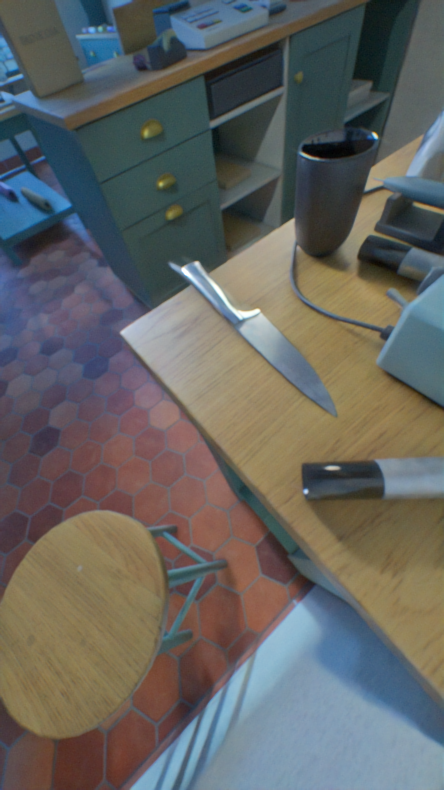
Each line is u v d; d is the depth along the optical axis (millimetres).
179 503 1100
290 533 224
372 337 271
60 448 1316
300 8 1168
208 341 302
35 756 797
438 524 185
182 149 1109
